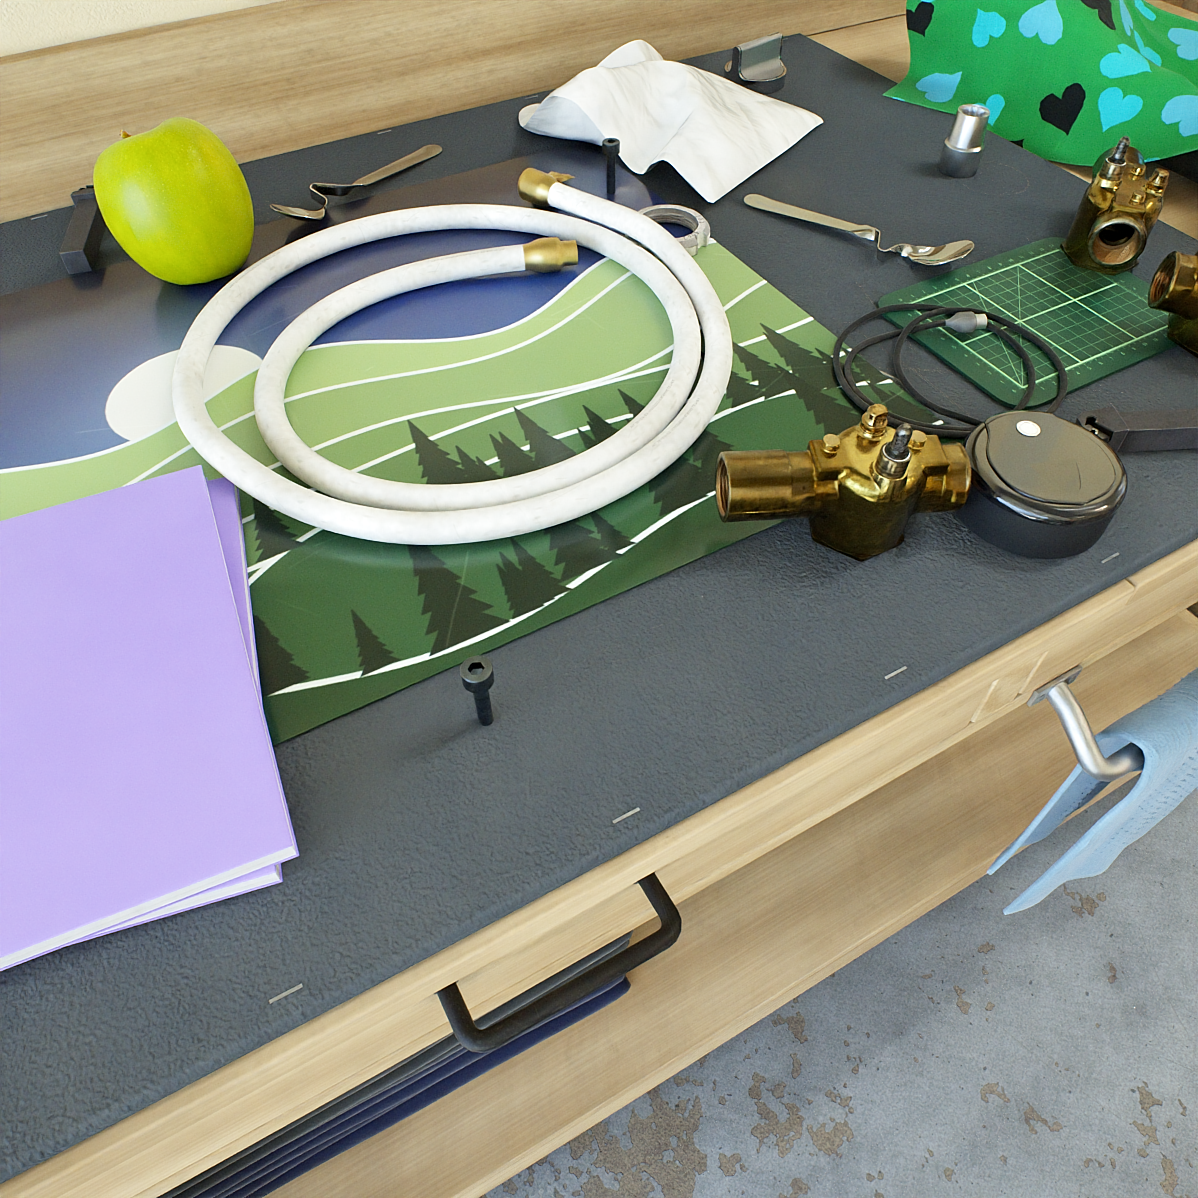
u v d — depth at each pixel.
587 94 0.672
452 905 0.338
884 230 0.651
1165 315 0.575
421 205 0.676
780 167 0.715
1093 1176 0.994
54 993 0.318
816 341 0.560
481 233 0.648
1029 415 0.464
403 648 0.412
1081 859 0.720
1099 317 0.574
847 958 0.983
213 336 0.554
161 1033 0.310
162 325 0.579
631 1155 1.014
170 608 0.404
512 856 0.350
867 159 0.723
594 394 0.529
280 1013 0.314
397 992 0.330
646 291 0.598
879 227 0.654
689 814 0.367
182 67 0.677
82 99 0.659
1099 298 0.588
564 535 0.456
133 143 0.538
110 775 0.350
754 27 0.892
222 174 0.560
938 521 0.464
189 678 0.379
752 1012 0.915
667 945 0.433
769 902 0.976
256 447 0.502
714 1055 1.080
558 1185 0.996
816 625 0.421
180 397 0.500
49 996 0.318
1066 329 0.566
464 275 0.599
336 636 0.417
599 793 0.367
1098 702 1.134
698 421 0.490
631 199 0.678
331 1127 0.758
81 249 0.613
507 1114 0.848
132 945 0.329
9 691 0.376
